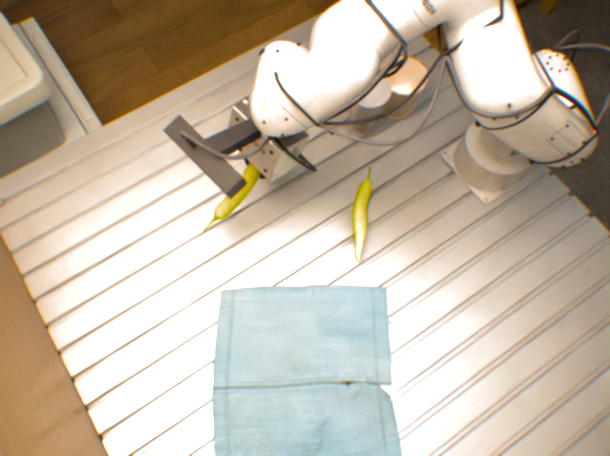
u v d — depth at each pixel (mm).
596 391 830
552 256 913
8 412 575
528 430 816
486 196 949
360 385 814
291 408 806
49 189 952
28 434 589
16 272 880
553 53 727
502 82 547
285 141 733
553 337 861
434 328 876
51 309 870
